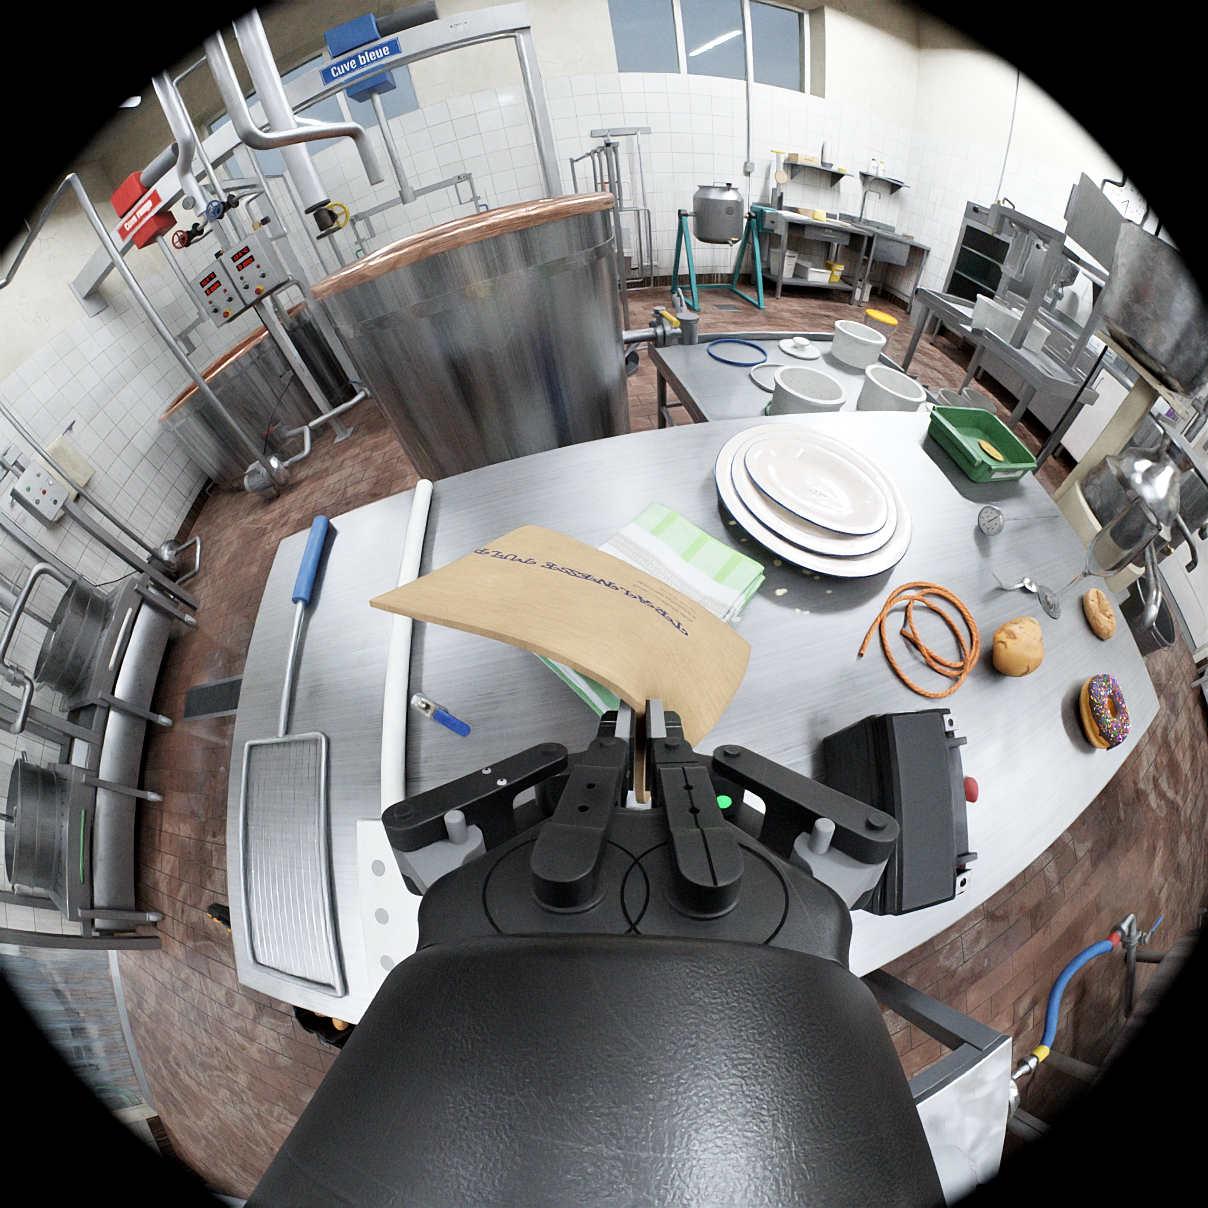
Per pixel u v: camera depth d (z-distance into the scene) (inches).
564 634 6.50
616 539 16.78
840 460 16.78
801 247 100.26
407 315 20.31
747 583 14.53
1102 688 8.11
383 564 19.08
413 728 14.49
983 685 11.57
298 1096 18.02
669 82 45.79
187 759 48.22
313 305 71.11
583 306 24.84
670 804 3.07
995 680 11.51
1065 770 8.50
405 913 10.59
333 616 17.93
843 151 58.53
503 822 3.73
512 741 13.81
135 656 47.20
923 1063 15.15
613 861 2.69
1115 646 9.80
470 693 14.94
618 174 50.22
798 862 2.74
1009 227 31.41
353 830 12.58
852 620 14.14
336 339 82.87
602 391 32.93
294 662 16.91
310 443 77.27
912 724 8.20
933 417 17.86
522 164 70.97
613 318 28.94
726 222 76.34
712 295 109.46
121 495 58.97
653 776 4.49
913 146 44.62
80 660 34.68
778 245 100.80
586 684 13.26
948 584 14.09
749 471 16.92
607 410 35.24
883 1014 21.40
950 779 7.22
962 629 12.94
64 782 24.34
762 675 13.71
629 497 18.81
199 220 43.72
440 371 24.86
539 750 4.49
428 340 22.39
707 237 82.91
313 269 82.23
